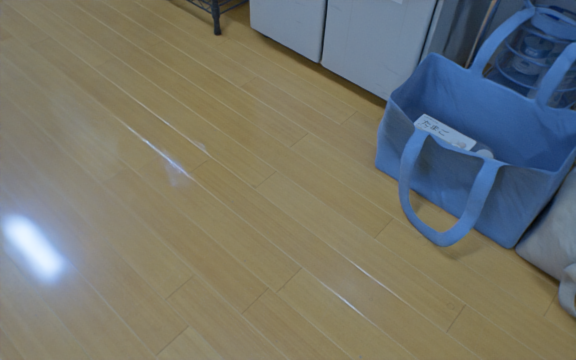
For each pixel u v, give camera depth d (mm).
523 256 910
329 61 1227
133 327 810
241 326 816
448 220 980
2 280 862
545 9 904
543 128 891
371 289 870
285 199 1006
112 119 1159
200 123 1158
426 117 1025
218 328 813
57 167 1050
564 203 797
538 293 873
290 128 1155
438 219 981
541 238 853
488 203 919
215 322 820
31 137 1110
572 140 882
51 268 881
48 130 1128
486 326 827
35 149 1085
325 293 862
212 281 872
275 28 1301
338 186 1034
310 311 838
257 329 813
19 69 1283
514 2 1223
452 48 1147
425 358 787
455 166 937
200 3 1399
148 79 1269
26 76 1264
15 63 1301
